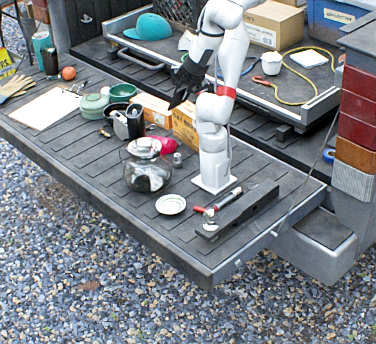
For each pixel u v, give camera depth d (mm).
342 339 2473
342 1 2442
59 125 2416
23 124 2433
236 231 1863
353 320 2550
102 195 2045
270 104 2256
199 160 2168
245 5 1710
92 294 2762
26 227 3155
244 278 2804
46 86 2686
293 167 2121
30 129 2405
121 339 2558
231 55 1844
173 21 2881
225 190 2025
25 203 3336
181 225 1903
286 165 2124
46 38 2705
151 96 2423
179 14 2814
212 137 1907
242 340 2516
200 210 1927
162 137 2196
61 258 2964
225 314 2628
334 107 2256
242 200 1902
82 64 2847
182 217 1928
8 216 3235
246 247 1817
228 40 1851
